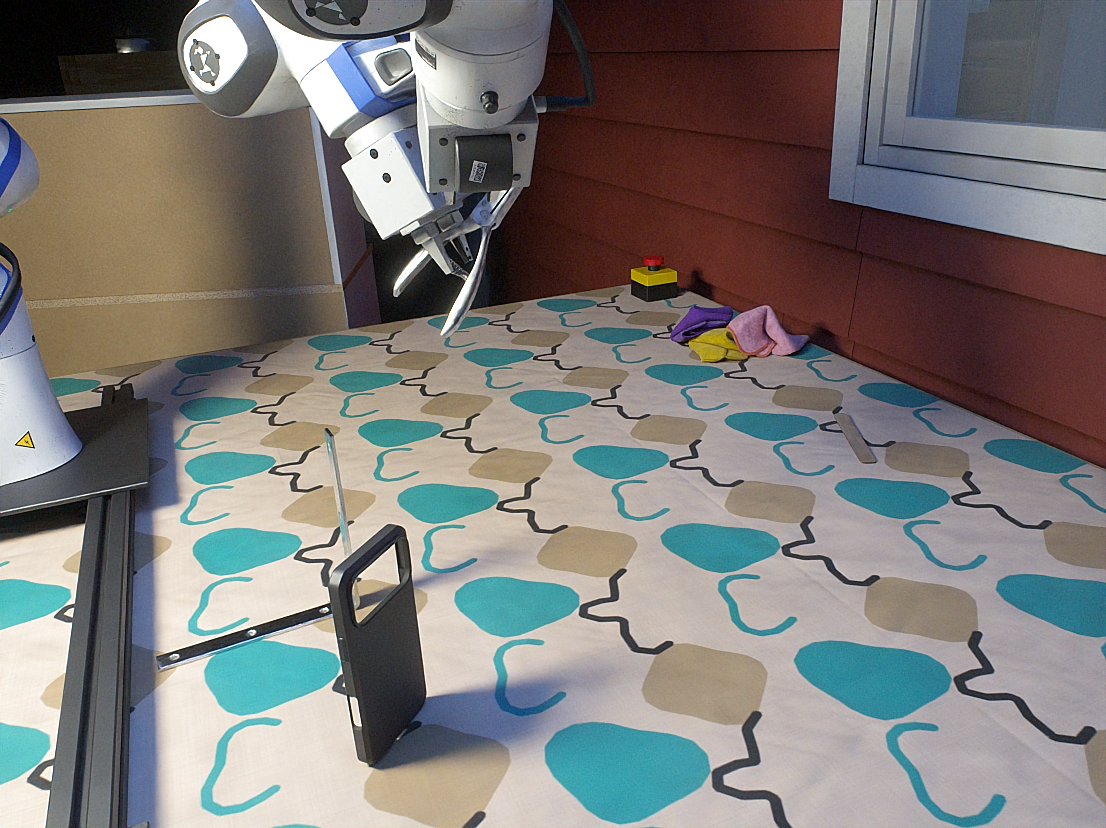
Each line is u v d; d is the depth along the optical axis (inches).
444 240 30.34
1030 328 46.69
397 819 23.97
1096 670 28.07
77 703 26.53
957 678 28.03
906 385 50.66
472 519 38.83
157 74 205.82
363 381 55.51
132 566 36.09
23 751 27.02
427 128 23.31
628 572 34.43
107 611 30.88
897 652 29.32
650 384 52.70
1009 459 41.64
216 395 54.46
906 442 43.84
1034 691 27.33
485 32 20.30
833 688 27.88
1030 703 26.87
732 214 68.97
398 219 28.95
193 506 41.19
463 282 214.68
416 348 61.04
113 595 31.78
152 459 46.23
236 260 69.11
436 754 26.10
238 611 33.26
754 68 63.75
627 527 37.57
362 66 27.21
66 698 26.76
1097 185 41.32
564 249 101.62
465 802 24.40
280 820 24.13
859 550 35.09
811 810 23.60
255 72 28.23
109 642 29.23
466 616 32.29
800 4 57.75
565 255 101.53
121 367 60.28
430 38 20.85
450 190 25.70
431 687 28.82
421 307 196.06
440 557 36.08
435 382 54.74
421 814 24.09
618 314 66.17
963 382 51.00
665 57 74.49
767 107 62.83
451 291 207.45
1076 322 44.28
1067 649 29.06
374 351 60.87
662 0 72.91
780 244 64.95
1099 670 28.06
